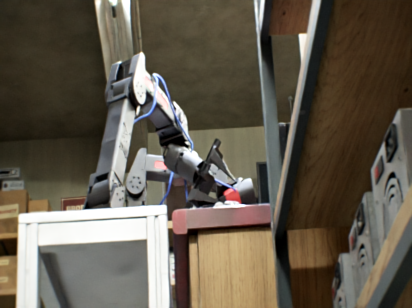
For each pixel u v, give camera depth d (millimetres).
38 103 6090
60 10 5245
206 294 1729
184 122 2336
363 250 1005
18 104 6081
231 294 1730
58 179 6404
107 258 1884
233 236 1771
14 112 6164
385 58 1230
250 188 2567
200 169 2283
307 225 1696
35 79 5839
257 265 1751
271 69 1829
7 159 6448
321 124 1373
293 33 1852
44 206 6014
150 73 5882
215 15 5401
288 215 1651
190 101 6214
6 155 6459
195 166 2268
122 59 5153
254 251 1761
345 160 1481
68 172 6424
